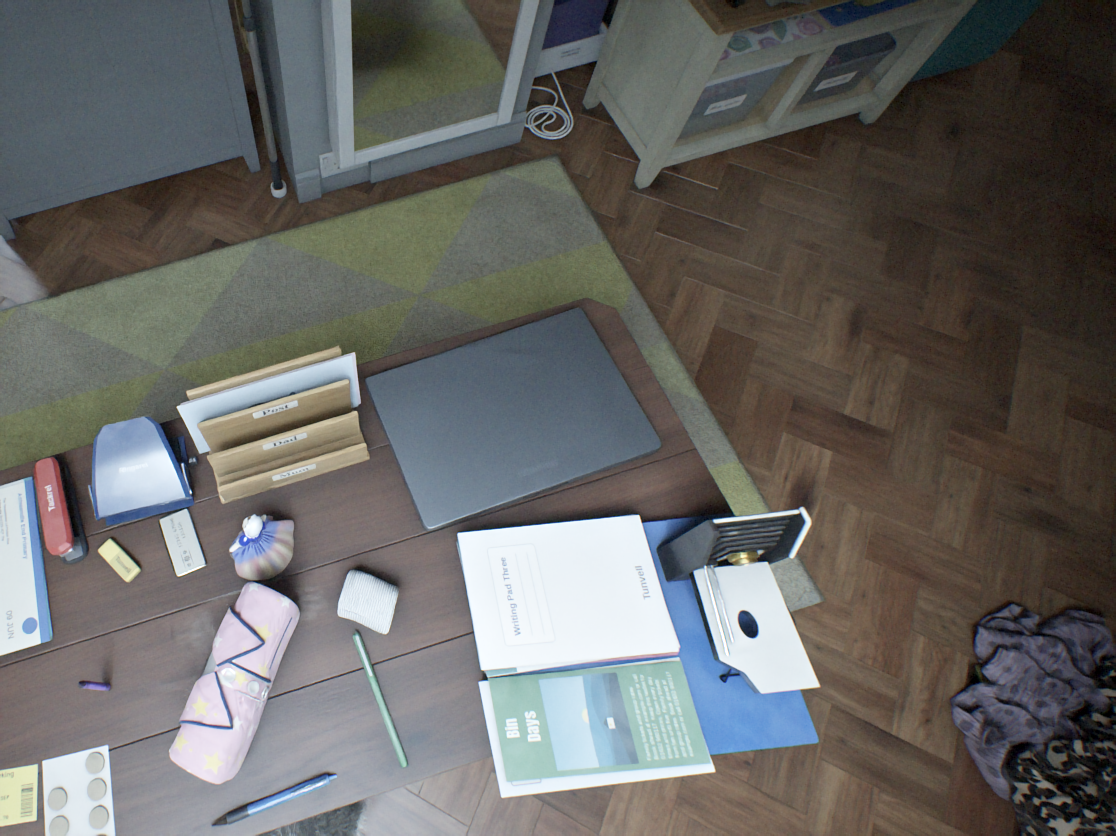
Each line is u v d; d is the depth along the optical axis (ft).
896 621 5.082
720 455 5.669
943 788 4.637
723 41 5.414
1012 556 5.215
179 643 2.763
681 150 6.644
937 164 6.764
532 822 4.712
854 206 6.624
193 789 2.544
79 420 6.201
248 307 6.582
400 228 6.850
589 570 2.614
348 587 2.645
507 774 2.415
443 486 2.894
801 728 2.427
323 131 6.403
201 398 2.788
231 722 2.266
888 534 5.342
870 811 4.611
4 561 2.927
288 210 7.067
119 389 6.305
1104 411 5.631
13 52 5.467
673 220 6.696
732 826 4.627
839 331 6.086
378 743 2.566
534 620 2.552
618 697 2.497
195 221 7.090
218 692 2.287
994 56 7.296
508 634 2.538
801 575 5.239
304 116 6.185
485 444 2.958
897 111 7.074
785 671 2.332
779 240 6.520
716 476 5.599
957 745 4.734
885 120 7.035
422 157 7.021
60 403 6.286
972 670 4.917
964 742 4.675
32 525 2.987
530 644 2.519
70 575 2.908
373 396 3.089
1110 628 4.970
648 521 2.839
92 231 7.127
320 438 2.951
